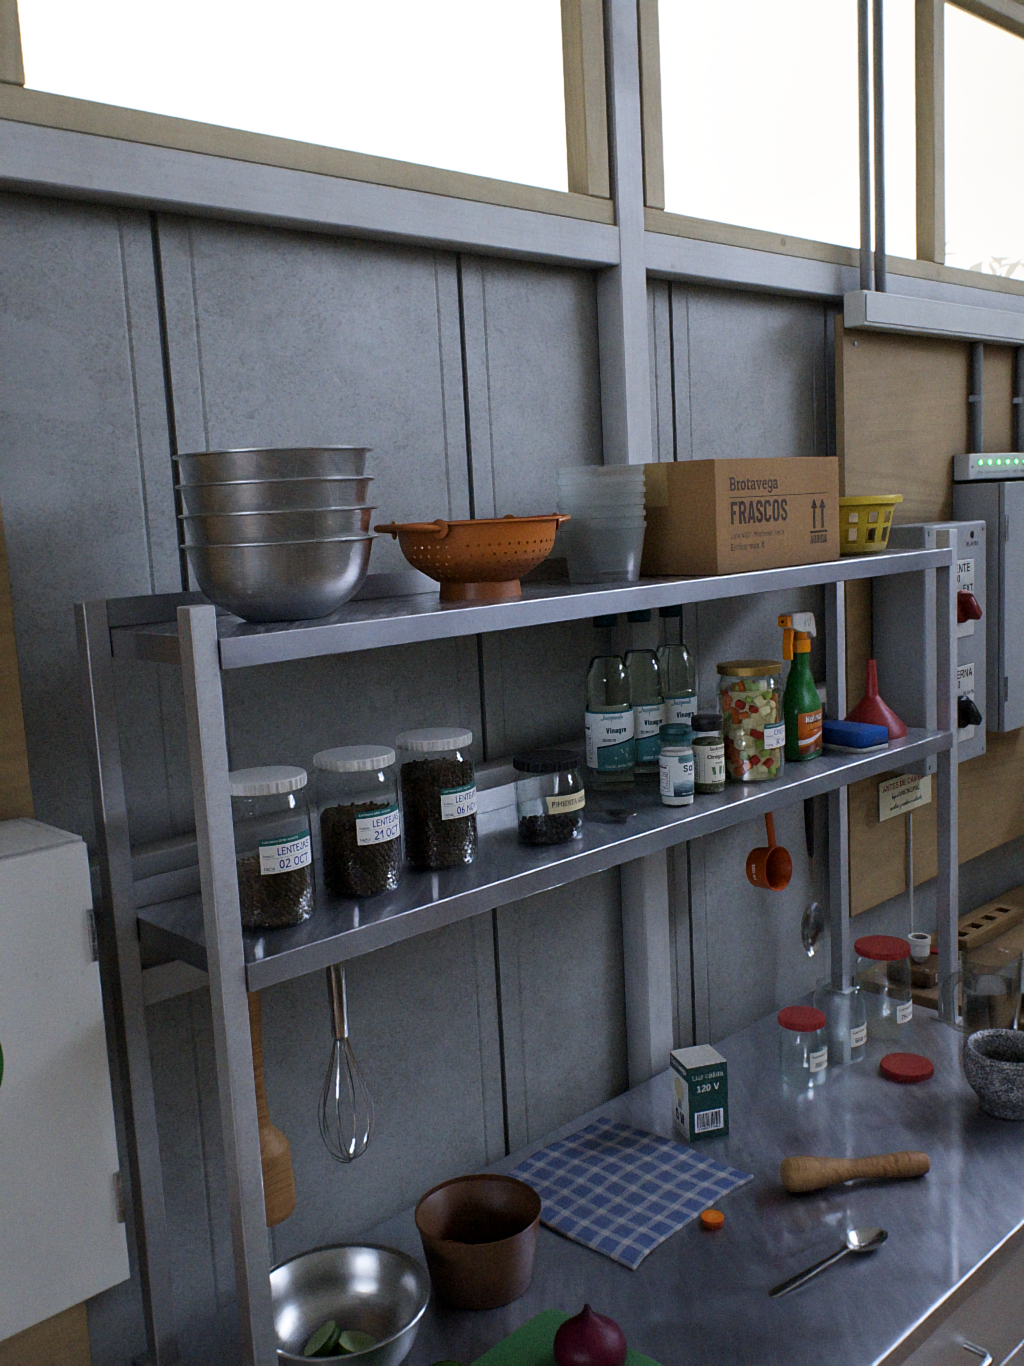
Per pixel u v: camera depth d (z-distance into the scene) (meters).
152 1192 1.328
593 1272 1.485
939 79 2.430
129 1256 1.439
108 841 1.268
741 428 2.139
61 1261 1.155
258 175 1.409
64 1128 1.149
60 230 1.307
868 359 2.276
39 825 1.208
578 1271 1.488
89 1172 1.169
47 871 1.122
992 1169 1.663
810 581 1.733
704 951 2.162
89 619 1.239
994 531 2.472
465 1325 1.401
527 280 1.772
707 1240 1.537
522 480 1.790
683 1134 1.791
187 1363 1.361
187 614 1.087
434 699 1.703
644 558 1.698
